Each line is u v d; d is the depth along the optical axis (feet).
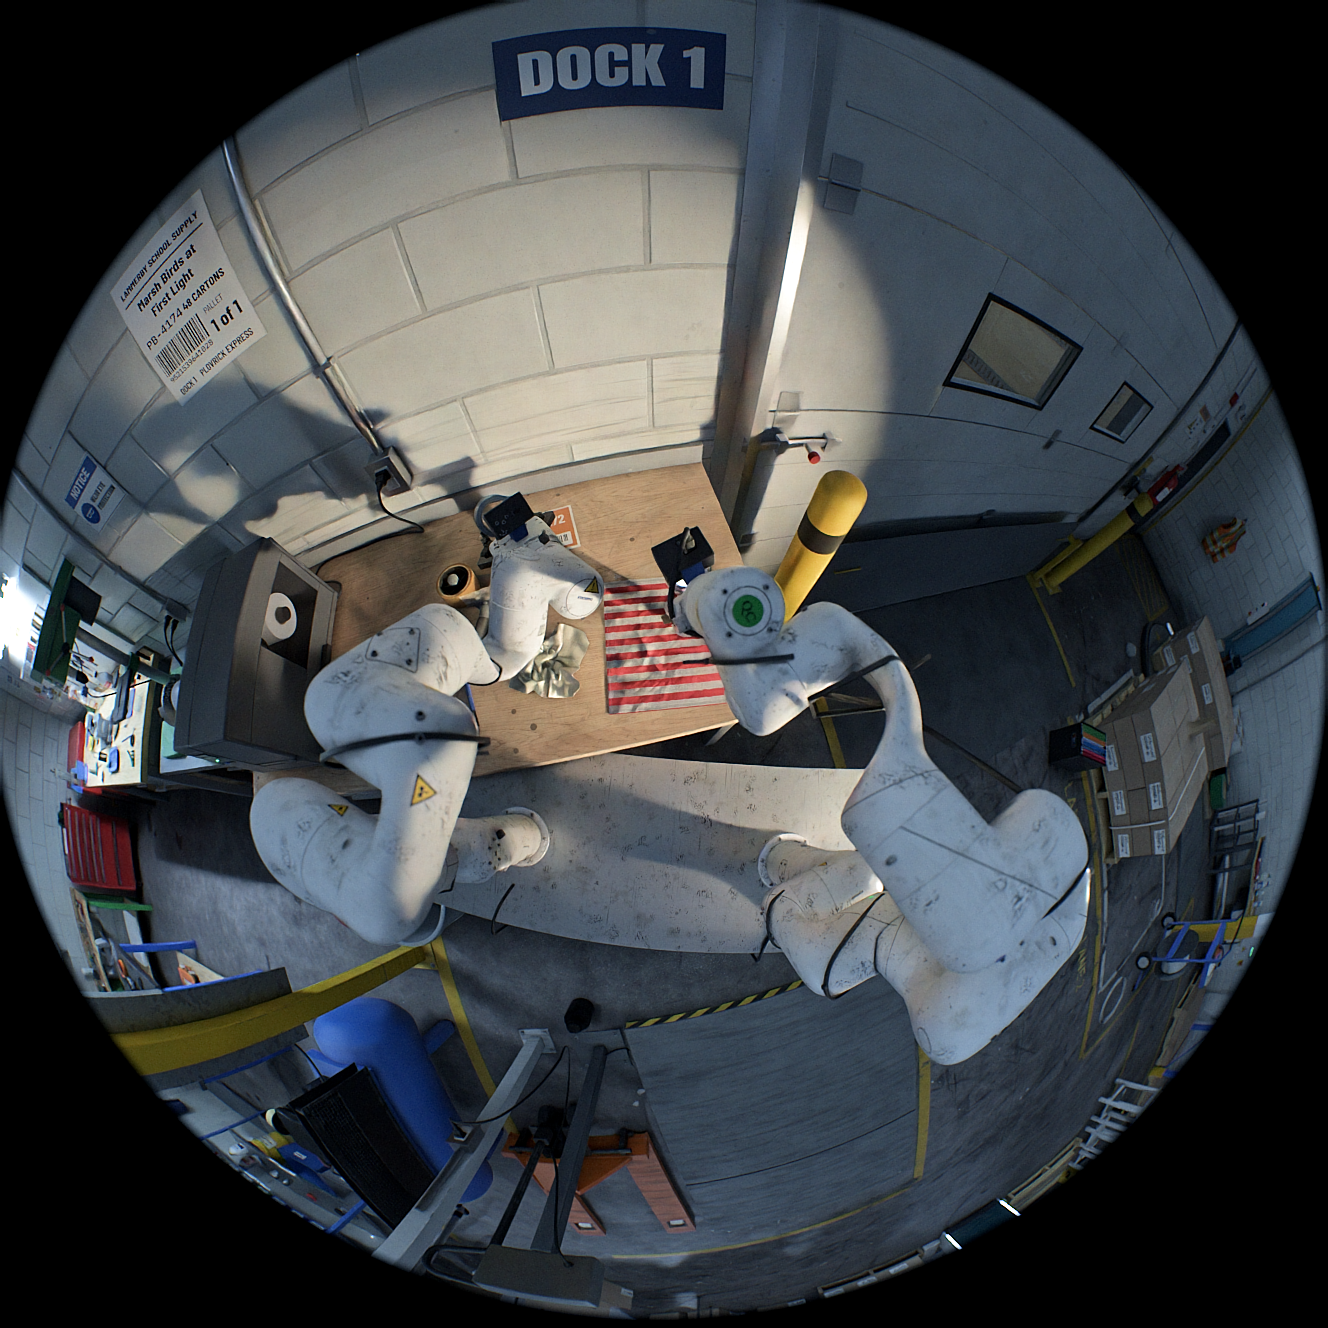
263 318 0.936
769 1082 3.146
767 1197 1.904
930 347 1.995
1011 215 0.702
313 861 0.575
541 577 1.441
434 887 0.749
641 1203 2.021
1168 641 5.135
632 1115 3.107
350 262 0.975
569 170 0.943
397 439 2.235
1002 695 5.365
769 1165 2.319
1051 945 0.466
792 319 1.847
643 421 2.758
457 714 0.785
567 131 0.700
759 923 2.173
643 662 2.549
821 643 1.041
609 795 2.502
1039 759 4.938
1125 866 3.761
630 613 2.674
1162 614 6.163
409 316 1.467
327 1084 1.296
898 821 0.680
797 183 0.935
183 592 2.280
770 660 1.037
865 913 1.120
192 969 2.287
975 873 0.531
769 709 1.053
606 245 1.428
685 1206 1.962
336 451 2.079
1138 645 5.739
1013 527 4.338
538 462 2.895
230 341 0.889
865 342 2.008
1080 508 4.695
